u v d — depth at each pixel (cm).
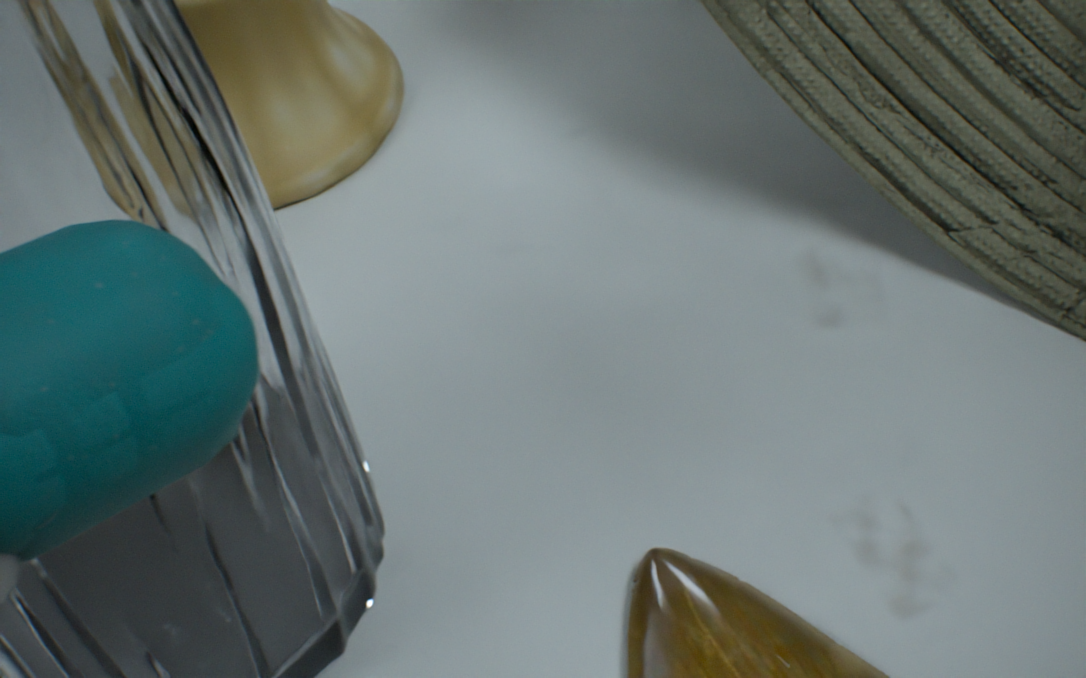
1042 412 28.6
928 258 31.5
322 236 33.7
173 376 9.5
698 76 36.3
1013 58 29.3
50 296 9.3
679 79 36.3
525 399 29.9
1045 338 29.8
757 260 31.9
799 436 28.7
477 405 30.0
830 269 31.6
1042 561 26.4
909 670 25.2
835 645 25.2
